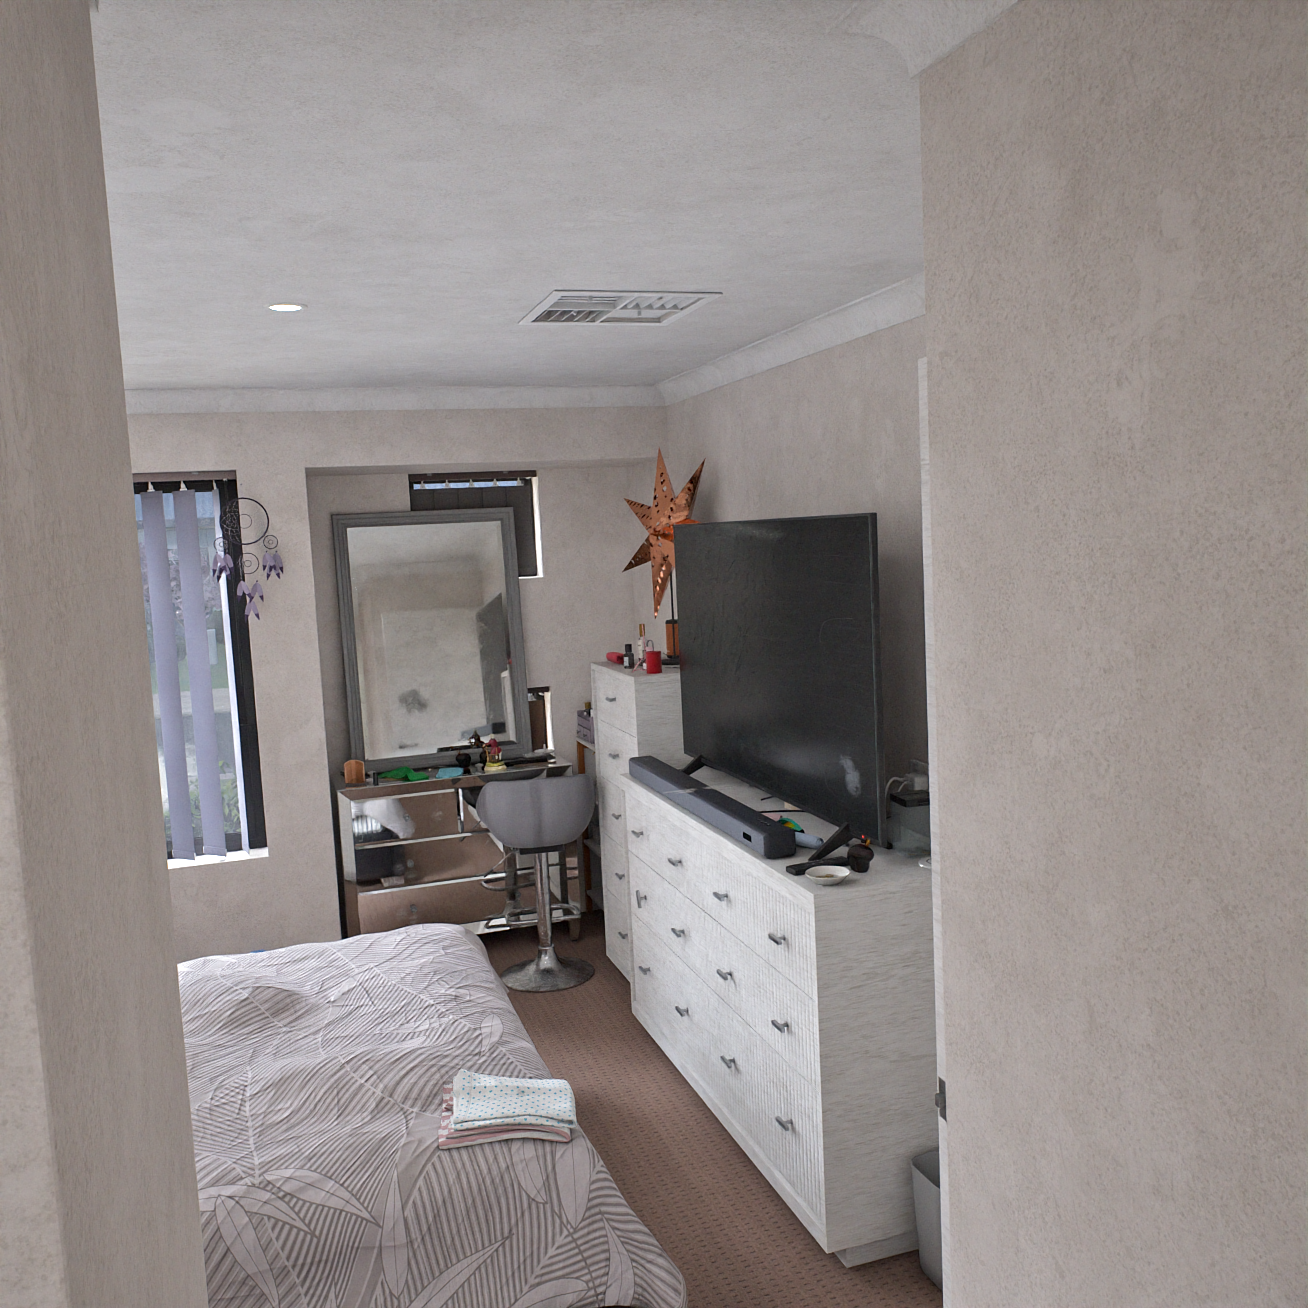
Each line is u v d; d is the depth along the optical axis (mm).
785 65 1584
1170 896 1131
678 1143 3567
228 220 2195
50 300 761
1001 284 1307
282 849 4724
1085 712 1229
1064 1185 1326
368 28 1407
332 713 5348
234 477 4592
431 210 2195
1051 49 1199
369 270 2651
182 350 3575
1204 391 1042
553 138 1830
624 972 4762
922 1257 2893
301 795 4732
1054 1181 1343
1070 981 1287
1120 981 1209
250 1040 2969
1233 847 1052
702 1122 3686
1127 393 1134
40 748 610
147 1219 860
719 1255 3009
